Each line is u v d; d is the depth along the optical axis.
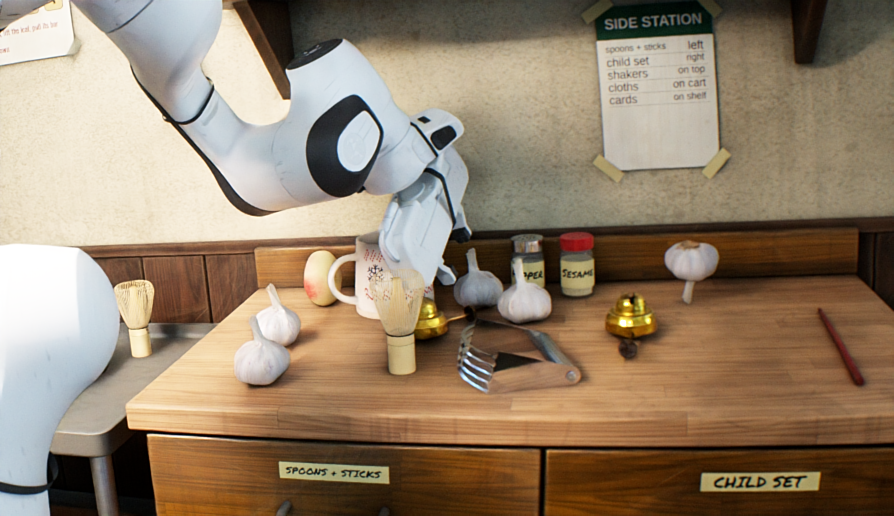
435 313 0.997
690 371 0.786
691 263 0.934
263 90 1.281
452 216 1.040
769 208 1.003
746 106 0.990
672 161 1.046
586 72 1.076
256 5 1.108
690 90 1.015
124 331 1.412
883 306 0.830
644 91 1.043
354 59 0.937
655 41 1.022
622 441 0.729
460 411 0.803
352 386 0.907
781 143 0.979
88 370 0.610
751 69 0.977
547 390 0.812
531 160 1.135
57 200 1.478
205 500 0.940
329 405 0.869
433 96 1.175
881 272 0.946
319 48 0.951
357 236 1.264
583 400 0.774
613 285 1.085
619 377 0.807
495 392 0.827
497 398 0.816
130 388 1.180
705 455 0.698
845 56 0.916
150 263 1.428
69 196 1.466
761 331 0.842
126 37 0.825
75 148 1.440
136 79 0.925
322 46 0.950
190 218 1.380
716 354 0.811
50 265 0.608
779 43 0.953
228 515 0.932
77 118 1.426
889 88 0.896
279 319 1.044
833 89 0.932
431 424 0.807
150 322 1.458
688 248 0.943
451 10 1.137
